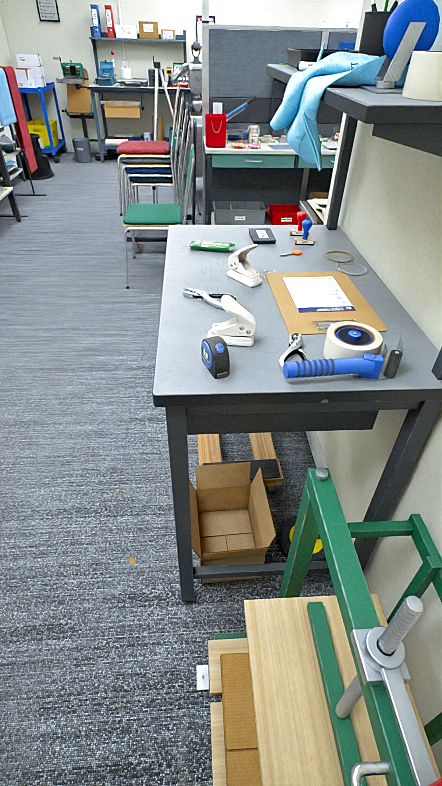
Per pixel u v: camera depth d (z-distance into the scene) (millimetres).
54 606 1358
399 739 498
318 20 5686
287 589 1036
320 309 1026
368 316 1007
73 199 4658
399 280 1076
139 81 5477
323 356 881
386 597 1196
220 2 5515
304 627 836
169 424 852
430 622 973
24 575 1433
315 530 874
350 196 1394
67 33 5616
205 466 1487
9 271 3234
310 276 1171
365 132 1268
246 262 1137
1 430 1949
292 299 1065
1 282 3090
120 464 1809
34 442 1896
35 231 3890
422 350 906
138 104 5545
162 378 813
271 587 1419
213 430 983
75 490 1702
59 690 1188
